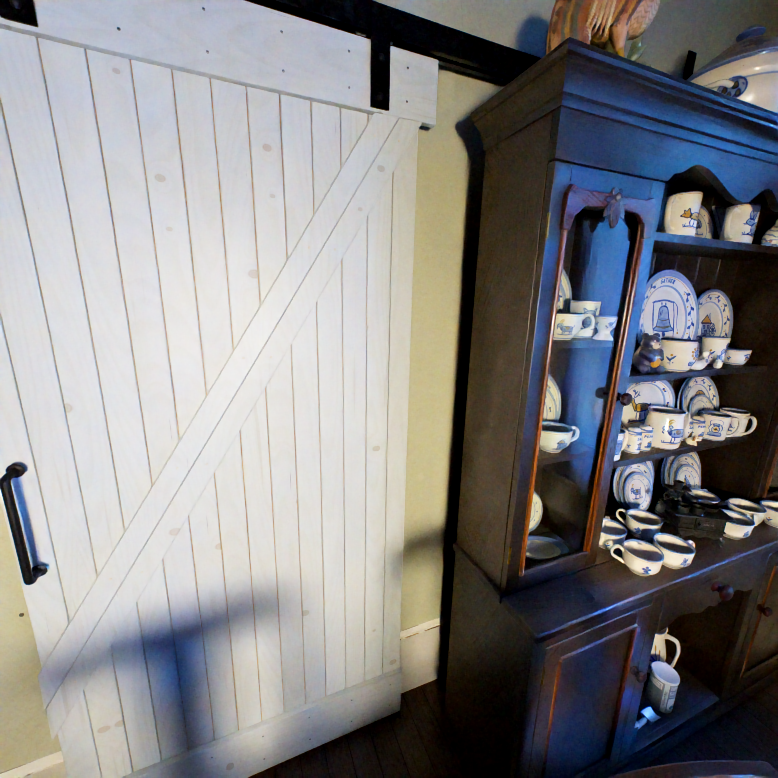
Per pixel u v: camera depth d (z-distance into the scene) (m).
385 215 0.992
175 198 0.812
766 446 1.375
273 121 0.847
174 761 1.113
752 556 1.215
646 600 1.062
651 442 1.233
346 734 1.363
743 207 1.151
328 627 1.235
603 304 1.015
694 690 1.468
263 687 1.192
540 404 0.878
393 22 0.873
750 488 1.426
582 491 1.122
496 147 0.897
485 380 1.001
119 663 1.000
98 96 0.730
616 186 0.817
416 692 1.511
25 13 0.652
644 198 0.855
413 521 1.349
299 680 1.240
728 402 1.469
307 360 1.002
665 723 1.351
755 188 0.993
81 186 0.750
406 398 1.146
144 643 1.013
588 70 0.686
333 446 1.090
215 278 0.875
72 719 0.988
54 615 0.913
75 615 0.914
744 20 1.390
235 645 1.119
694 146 0.876
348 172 0.915
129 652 1.004
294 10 0.807
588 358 1.070
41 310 0.771
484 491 1.042
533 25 1.092
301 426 1.039
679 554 1.076
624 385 0.980
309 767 1.267
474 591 1.127
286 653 1.196
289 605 1.159
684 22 1.291
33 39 0.682
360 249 0.988
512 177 0.854
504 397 0.933
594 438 1.071
